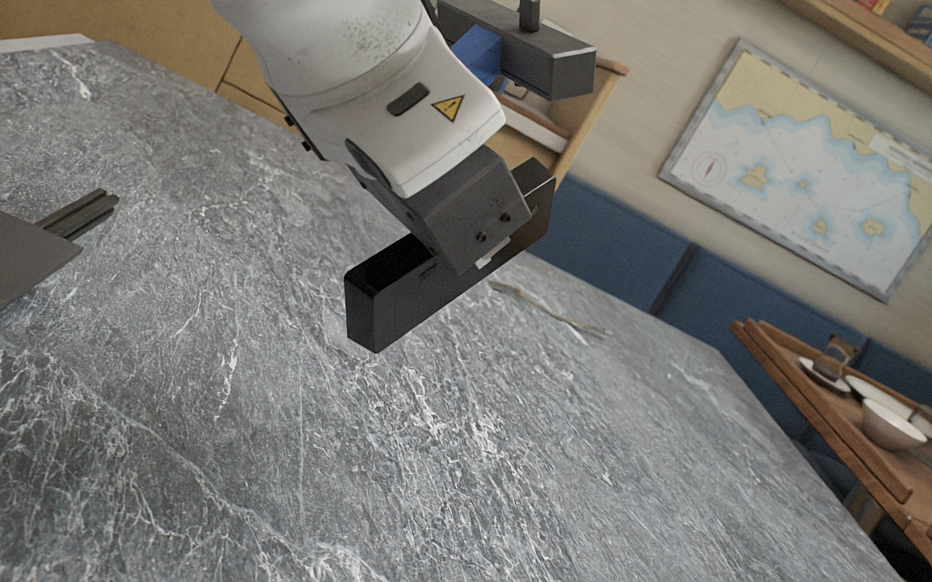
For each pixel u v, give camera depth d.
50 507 0.418
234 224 0.893
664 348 1.384
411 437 0.670
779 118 2.134
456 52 0.471
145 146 0.973
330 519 0.522
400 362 0.790
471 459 0.688
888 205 2.208
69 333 0.560
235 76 1.597
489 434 0.748
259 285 0.784
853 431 1.246
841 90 2.140
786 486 1.053
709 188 2.168
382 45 0.391
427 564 0.531
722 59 2.103
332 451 0.593
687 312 2.170
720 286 2.160
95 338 0.570
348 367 0.725
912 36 2.047
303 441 0.585
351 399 0.676
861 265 2.244
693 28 2.080
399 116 0.389
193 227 0.829
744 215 2.191
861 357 2.256
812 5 1.922
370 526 0.537
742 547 0.811
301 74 0.391
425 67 0.402
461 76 0.396
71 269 0.636
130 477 0.466
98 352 0.557
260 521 0.487
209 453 0.520
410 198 0.434
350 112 0.396
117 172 0.858
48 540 0.399
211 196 0.935
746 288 2.165
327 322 0.787
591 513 0.711
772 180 2.173
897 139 2.166
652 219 2.137
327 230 1.036
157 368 0.575
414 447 0.658
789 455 1.188
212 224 0.862
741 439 1.138
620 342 1.273
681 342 1.491
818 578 0.838
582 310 1.332
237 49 1.585
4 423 0.454
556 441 0.810
